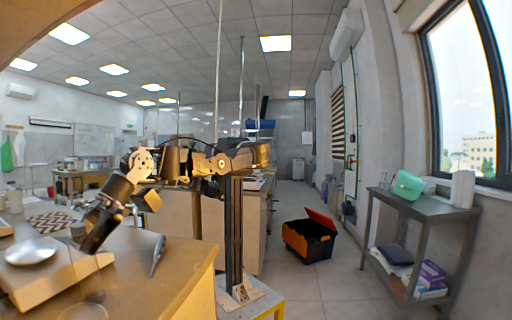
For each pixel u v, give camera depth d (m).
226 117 8.425
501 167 0.626
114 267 0.377
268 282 1.558
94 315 0.221
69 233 0.493
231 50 3.918
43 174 4.320
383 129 1.732
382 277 1.153
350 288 1.355
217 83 2.139
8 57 0.345
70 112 5.275
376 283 1.349
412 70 1.435
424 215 0.797
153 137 9.157
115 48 3.381
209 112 8.578
